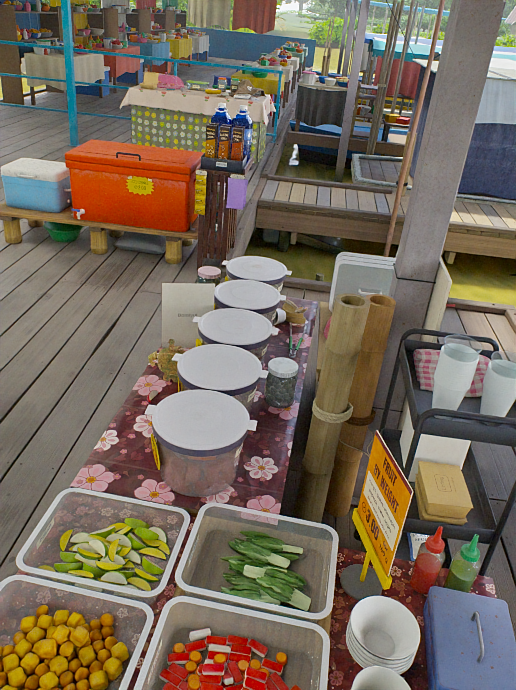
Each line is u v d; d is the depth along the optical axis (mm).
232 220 4309
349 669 1311
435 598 1387
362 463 2324
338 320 1789
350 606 1451
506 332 3886
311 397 3027
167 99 6741
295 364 2106
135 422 1984
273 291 2513
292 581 1413
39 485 2328
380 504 1379
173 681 1204
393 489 1308
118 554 1497
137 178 4103
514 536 2318
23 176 4225
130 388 2955
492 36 1578
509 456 2754
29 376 2964
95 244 4373
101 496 1597
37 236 4625
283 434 1999
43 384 2916
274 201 5875
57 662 1224
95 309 3651
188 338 2420
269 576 1411
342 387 1890
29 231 4703
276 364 2094
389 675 1168
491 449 2788
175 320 2369
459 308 4144
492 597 1512
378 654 1283
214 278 2745
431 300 1951
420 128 7119
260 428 2016
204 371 1919
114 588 1354
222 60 20518
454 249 5909
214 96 6769
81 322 3494
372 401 2073
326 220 5908
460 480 1678
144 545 1539
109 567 1442
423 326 2019
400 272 1927
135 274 4164
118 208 4227
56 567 1457
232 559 1456
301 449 2661
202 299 2342
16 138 7462
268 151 8144
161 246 4483
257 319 2274
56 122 8570
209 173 3947
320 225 5940
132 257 4429
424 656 1354
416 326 2013
